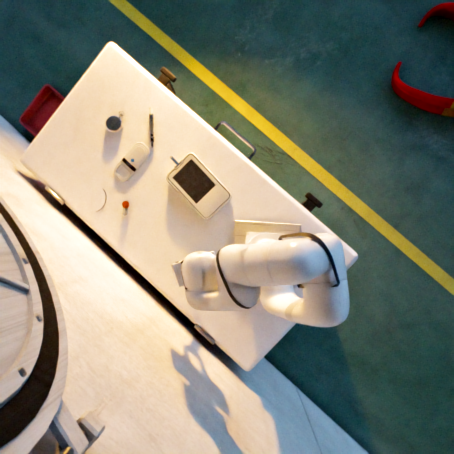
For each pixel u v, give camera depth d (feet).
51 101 6.185
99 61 4.015
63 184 4.139
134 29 5.935
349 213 5.578
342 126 5.538
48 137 4.141
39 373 1.351
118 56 3.982
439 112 5.318
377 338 5.599
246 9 5.666
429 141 5.372
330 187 5.598
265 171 5.732
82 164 4.096
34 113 6.237
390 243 5.512
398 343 5.558
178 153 3.933
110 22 5.987
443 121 5.333
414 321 5.511
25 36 6.211
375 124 5.469
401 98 5.401
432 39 5.307
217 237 3.912
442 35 5.285
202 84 5.815
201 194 3.831
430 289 5.459
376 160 5.489
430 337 5.488
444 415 5.508
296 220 3.785
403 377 5.569
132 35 5.944
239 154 3.848
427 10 5.300
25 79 6.246
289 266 2.069
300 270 2.059
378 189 5.503
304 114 5.610
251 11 5.657
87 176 4.094
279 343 5.818
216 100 5.794
